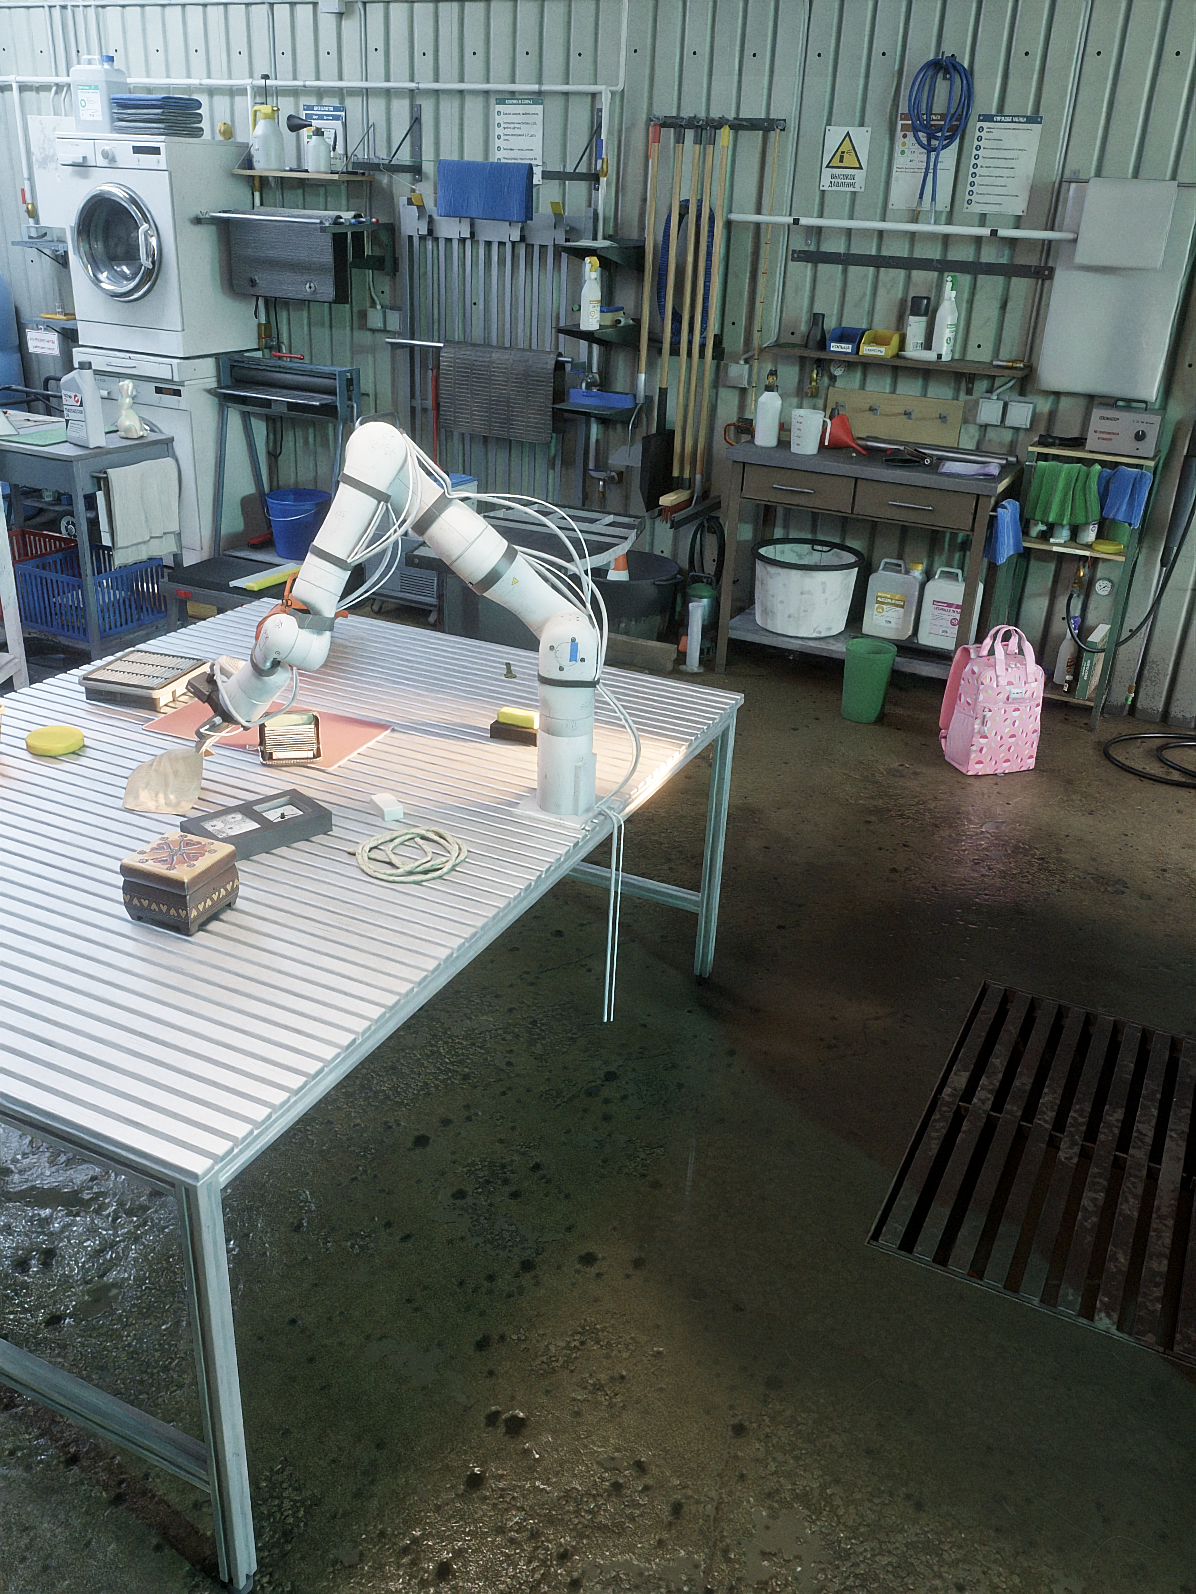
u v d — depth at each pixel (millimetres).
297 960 1797
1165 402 4413
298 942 1833
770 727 4576
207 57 5599
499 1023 2910
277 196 5680
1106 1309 2232
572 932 3274
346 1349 2087
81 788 2248
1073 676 4869
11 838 2080
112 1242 2272
